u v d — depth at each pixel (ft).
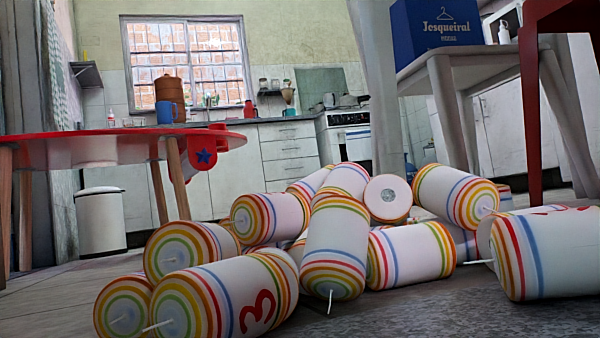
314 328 0.899
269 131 11.615
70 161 6.170
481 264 1.414
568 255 0.790
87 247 7.812
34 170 6.410
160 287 0.787
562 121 3.942
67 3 11.243
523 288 0.817
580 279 0.791
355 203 1.189
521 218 0.863
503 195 1.592
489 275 1.221
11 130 6.865
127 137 5.213
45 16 8.213
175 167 5.405
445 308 0.904
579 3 3.262
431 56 3.741
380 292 1.209
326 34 14.523
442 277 1.256
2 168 4.675
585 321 0.700
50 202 6.888
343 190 1.523
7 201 4.646
